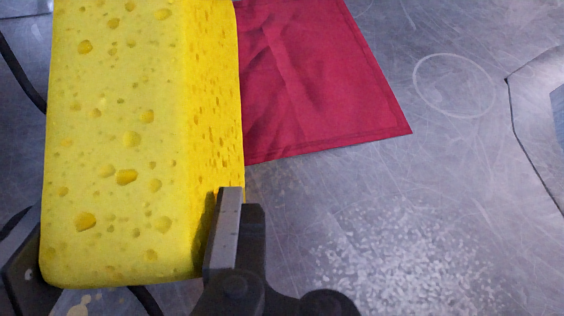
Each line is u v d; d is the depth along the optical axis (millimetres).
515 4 395
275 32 347
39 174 266
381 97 321
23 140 278
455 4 387
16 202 256
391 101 320
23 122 285
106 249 101
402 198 280
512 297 252
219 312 81
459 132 312
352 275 251
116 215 102
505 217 279
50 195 106
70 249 101
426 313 243
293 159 288
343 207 273
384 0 382
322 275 249
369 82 329
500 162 302
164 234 100
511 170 299
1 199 256
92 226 103
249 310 81
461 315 244
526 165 302
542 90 339
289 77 323
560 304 252
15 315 97
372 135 303
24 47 318
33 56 314
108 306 230
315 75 326
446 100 327
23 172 266
